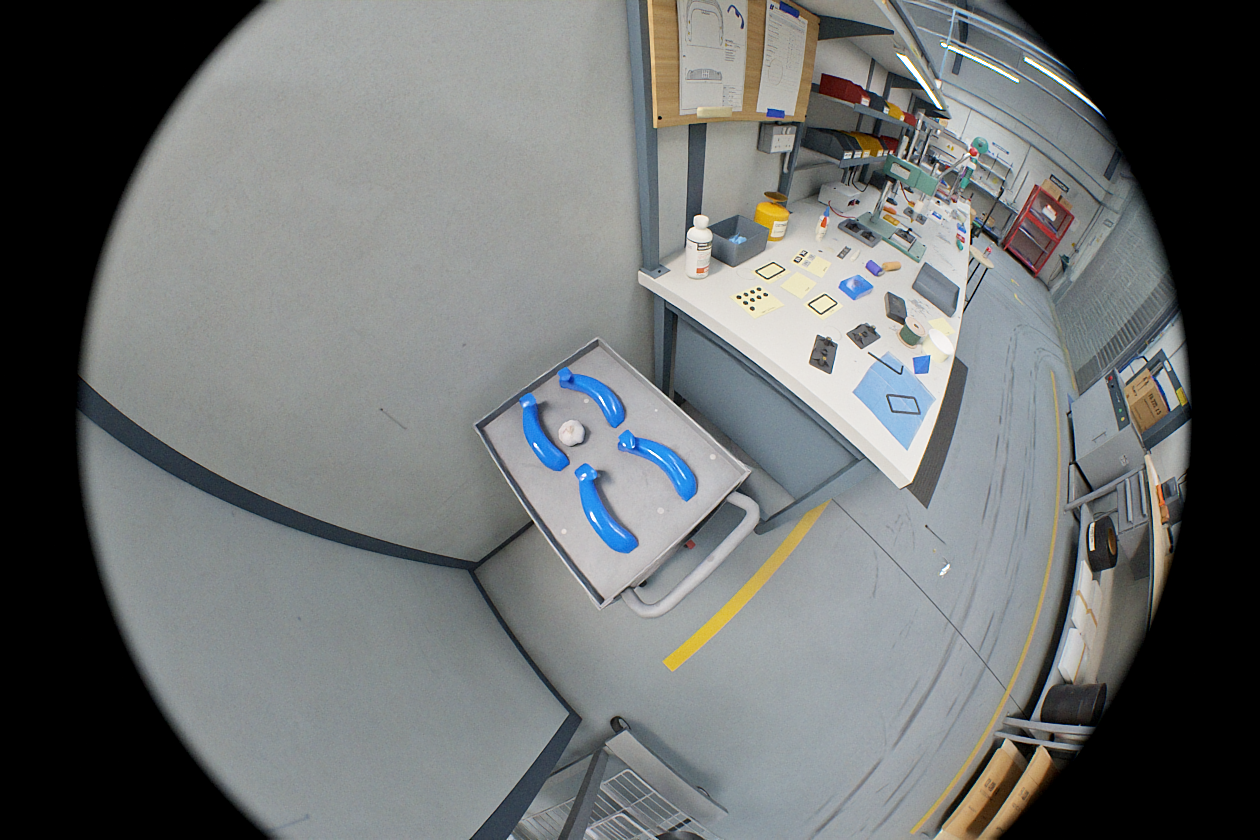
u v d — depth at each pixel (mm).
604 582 475
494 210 401
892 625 923
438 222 354
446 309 463
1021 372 1529
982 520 1055
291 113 104
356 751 192
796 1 245
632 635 1057
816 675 884
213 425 208
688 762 752
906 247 778
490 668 747
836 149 608
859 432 469
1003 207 2655
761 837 474
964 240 925
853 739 681
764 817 542
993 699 506
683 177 589
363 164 220
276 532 364
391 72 154
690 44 291
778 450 833
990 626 748
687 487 526
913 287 669
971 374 1552
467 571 1149
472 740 429
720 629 1043
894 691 755
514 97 280
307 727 153
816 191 1009
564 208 481
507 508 1060
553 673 980
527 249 494
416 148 255
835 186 887
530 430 577
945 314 621
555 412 645
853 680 836
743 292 655
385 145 223
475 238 414
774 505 1280
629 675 972
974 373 1554
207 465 211
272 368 272
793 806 549
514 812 295
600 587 471
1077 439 977
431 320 454
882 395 502
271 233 179
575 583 1173
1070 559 682
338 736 188
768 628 1021
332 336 333
